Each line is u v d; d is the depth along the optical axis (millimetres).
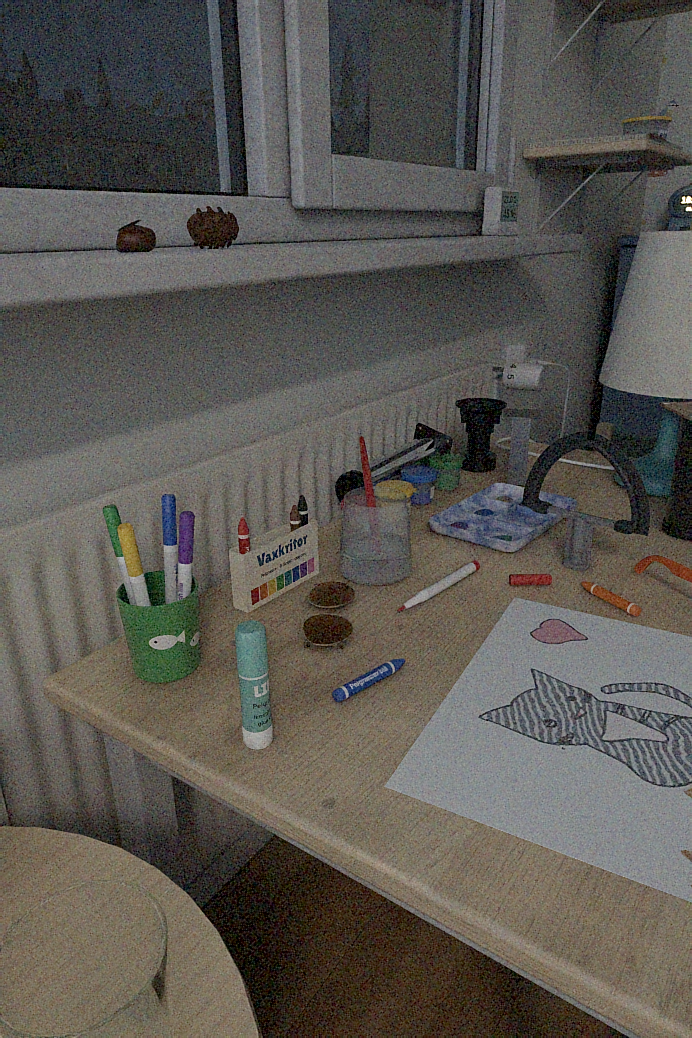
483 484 1032
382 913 974
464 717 542
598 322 1954
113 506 567
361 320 1026
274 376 895
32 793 646
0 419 614
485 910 389
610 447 714
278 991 877
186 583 572
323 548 833
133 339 709
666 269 865
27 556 592
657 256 872
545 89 1355
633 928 377
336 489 945
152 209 697
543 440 1781
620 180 1859
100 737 702
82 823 702
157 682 588
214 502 767
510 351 1475
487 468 1082
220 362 814
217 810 890
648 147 1237
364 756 504
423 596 704
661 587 731
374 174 944
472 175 1162
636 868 412
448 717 542
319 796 469
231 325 816
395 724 536
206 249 618
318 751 509
